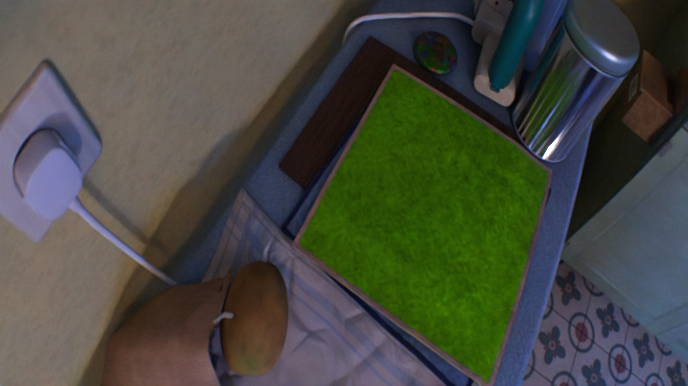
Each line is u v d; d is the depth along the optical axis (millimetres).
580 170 416
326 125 415
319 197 378
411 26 485
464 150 406
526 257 367
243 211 376
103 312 323
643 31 948
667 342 1087
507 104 431
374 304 344
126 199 299
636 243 955
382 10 494
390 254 359
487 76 422
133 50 243
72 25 189
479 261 359
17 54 162
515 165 402
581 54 308
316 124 416
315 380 322
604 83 311
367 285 351
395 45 470
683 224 799
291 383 320
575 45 312
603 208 960
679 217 797
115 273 321
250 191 387
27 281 225
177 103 310
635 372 1161
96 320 317
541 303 354
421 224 371
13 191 184
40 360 260
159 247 371
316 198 380
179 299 325
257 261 328
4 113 165
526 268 363
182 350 287
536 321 347
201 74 323
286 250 364
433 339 334
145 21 242
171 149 328
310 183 386
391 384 323
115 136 261
